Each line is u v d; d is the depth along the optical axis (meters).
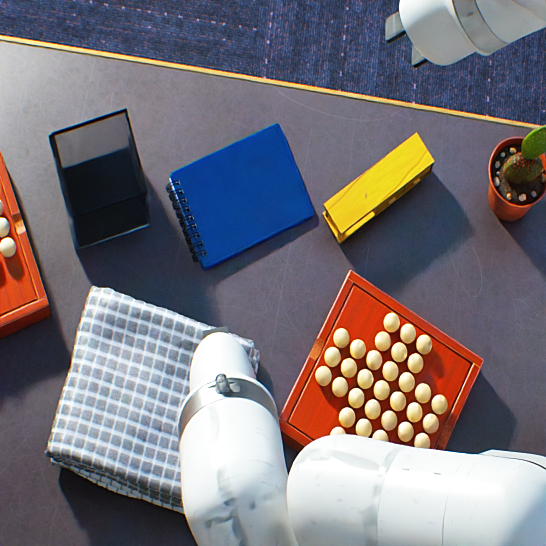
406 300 1.593
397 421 1.533
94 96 1.605
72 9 2.601
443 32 1.297
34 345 1.536
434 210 1.620
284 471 1.126
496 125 1.651
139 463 1.454
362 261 1.597
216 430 1.120
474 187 1.631
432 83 2.647
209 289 1.571
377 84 2.634
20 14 2.588
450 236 1.615
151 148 1.599
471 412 1.573
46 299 1.519
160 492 1.476
